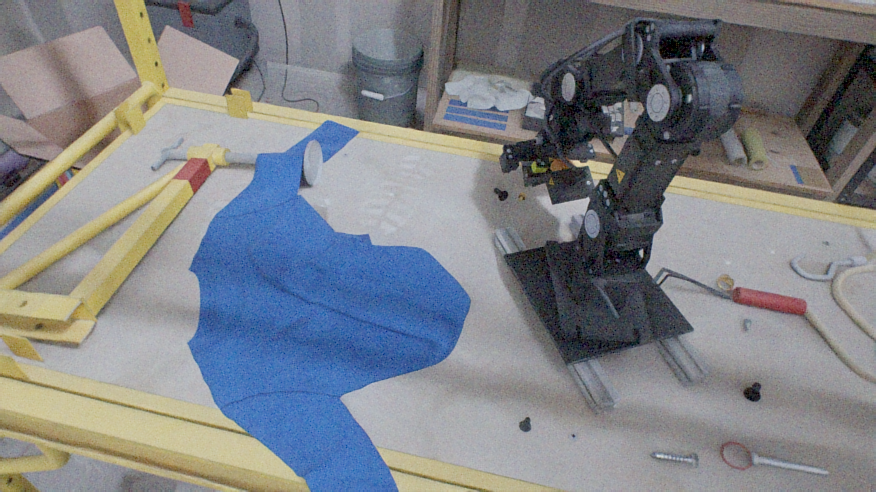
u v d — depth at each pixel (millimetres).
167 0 2303
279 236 873
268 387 687
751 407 718
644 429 685
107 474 1326
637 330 741
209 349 721
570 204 995
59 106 1705
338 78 2675
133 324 743
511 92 2345
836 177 2063
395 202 965
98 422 640
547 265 827
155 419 648
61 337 698
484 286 838
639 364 755
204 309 767
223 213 909
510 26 2467
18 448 1355
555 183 825
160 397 669
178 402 666
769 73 2377
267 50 2804
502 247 883
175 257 836
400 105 2378
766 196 1053
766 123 2400
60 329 708
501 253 887
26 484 994
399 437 655
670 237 949
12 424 726
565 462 647
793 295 870
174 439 632
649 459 657
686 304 840
